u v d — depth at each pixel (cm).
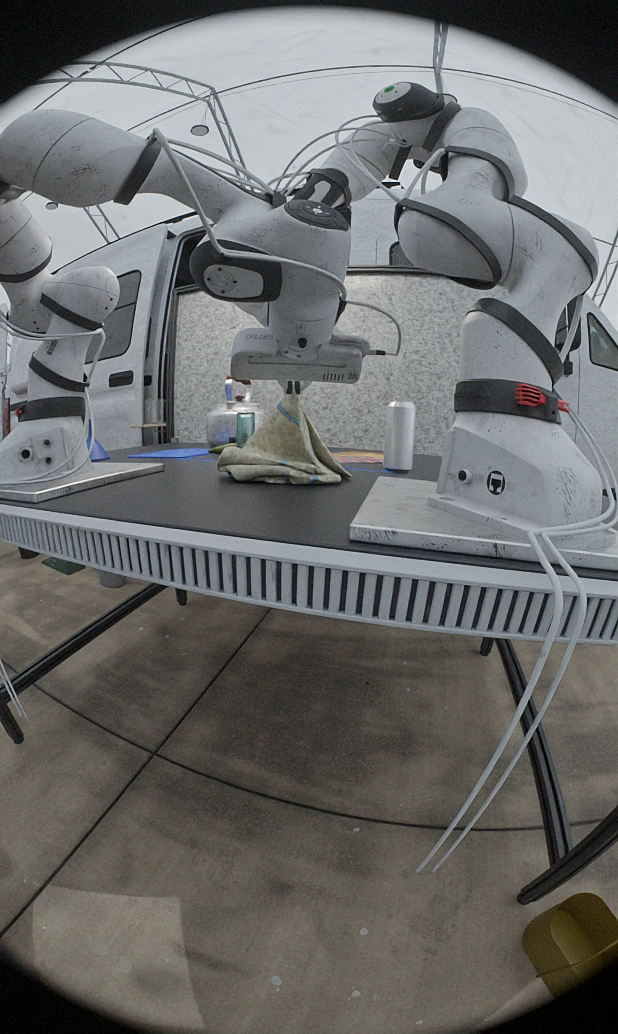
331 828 74.8
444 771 92.2
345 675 142.2
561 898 39.5
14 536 36.0
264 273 30.2
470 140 22.3
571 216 364.0
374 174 39.4
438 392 132.0
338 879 59.3
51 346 44.2
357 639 168.8
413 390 134.5
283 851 67.3
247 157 410.2
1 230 23.7
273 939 42.2
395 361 132.9
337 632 174.5
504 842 63.2
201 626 173.0
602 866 43.1
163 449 124.9
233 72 200.9
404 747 103.7
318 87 250.9
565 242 22.7
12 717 81.1
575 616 21.1
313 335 39.9
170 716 112.2
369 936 42.9
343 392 142.3
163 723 108.4
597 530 23.6
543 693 122.2
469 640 166.0
